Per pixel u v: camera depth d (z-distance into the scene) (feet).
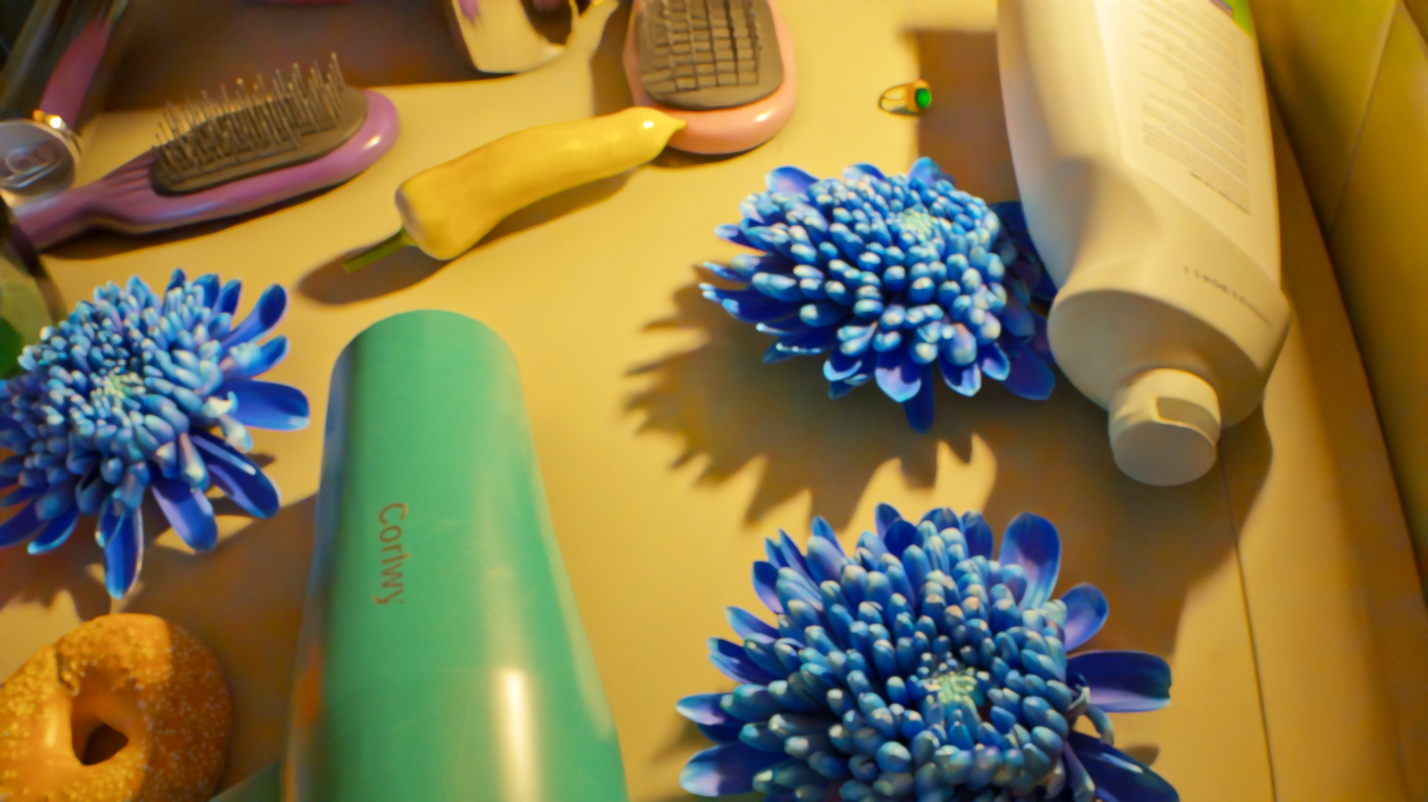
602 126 1.402
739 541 1.257
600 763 0.957
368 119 1.523
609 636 1.225
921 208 1.266
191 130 1.520
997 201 1.431
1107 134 1.144
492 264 1.453
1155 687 1.122
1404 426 1.225
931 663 1.038
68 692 1.175
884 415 1.307
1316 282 1.350
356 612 0.962
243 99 1.673
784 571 1.097
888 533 1.140
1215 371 1.117
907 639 1.031
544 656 0.967
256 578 1.293
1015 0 1.291
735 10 1.532
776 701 1.064
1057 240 1.202
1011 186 1.441
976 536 1.160
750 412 1.323
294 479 1.344
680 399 1.338
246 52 1.732
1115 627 1.186
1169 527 1.226
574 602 1.081
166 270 1.522
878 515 1.154
